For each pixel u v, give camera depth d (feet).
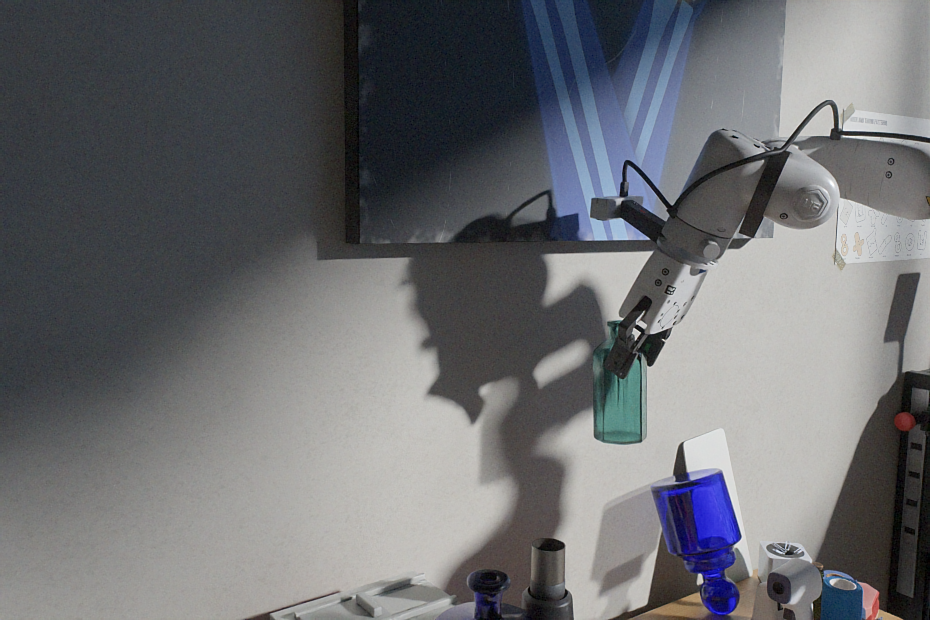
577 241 3.506
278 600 2.869
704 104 3.704
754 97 3.905
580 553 3.721
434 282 3.105
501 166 3.081
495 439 3.361
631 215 3.070
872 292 4.941
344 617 2.551
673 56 3.554
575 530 3.687
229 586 2.758
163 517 2.604
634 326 2.955
